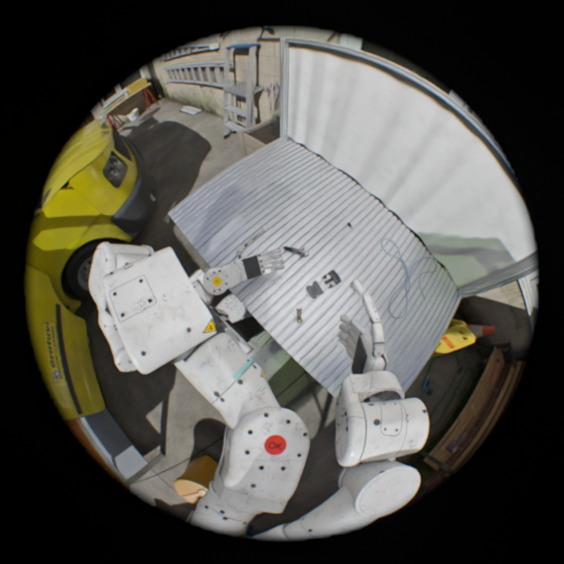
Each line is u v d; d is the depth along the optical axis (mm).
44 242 557
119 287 162
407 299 789
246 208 900
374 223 882
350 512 89
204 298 579
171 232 1668
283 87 669
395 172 715
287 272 818
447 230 680
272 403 248
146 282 179
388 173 746
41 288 596
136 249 356
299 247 845
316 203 904
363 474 131
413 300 788
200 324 186
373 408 170
